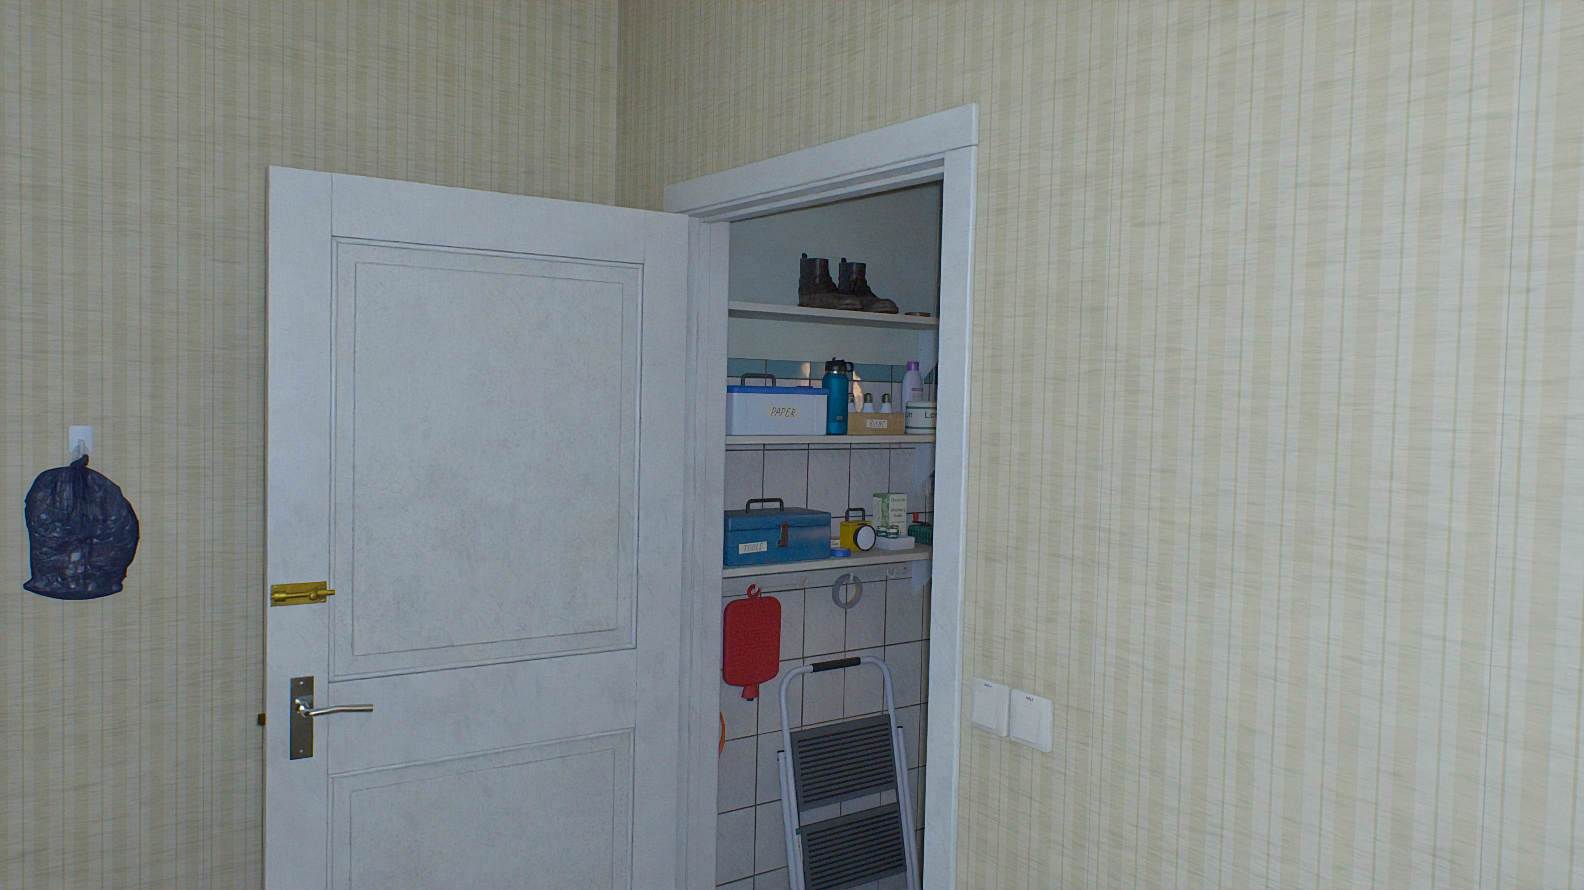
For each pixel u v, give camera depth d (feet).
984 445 6.000
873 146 6.666
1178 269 5.021
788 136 7.451
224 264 7.799
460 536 7.626
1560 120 3.804
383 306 7.284
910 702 11.764
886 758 11.228
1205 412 4.912
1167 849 5.081
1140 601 5.193
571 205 7.919
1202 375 4.924
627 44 9.309
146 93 7.479
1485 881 4.004
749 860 10.652
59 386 7.273
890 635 11.557
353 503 7.253
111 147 7.378
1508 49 3.933
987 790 5.993
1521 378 3.903
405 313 7.361
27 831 7.286
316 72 8.088
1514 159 3.918
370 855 7.404
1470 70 4.033
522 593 7.881
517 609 7.867
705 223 8.631
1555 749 3.824
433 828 7.621
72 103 7.242
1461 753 4.067
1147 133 5.152
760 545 9.566
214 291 7.770
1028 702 5.714
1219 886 4.867
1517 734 3.918
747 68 7.847
